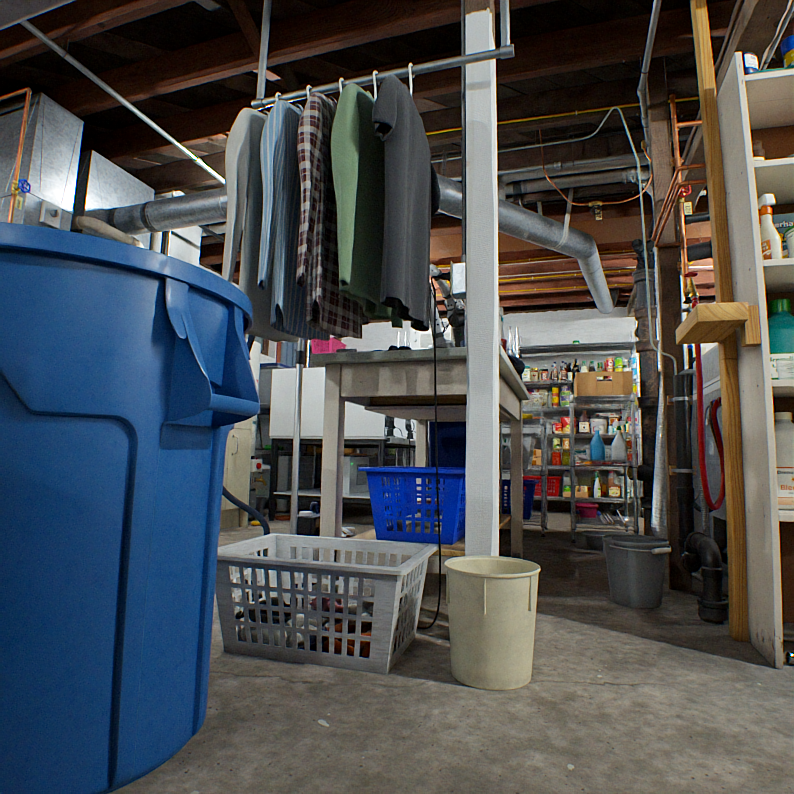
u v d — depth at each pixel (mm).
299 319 1651
